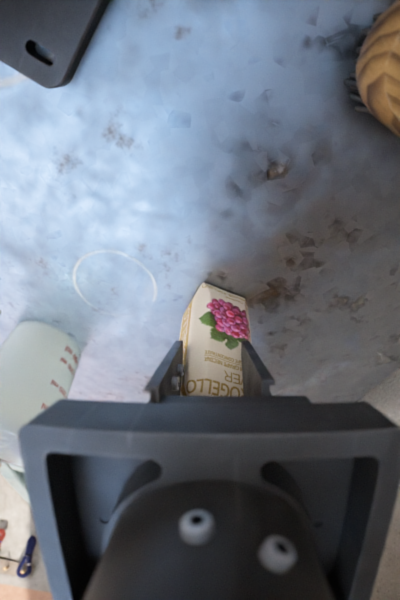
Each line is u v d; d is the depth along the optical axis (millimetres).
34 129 145
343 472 79
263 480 66
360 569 68
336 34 109
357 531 71
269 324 244
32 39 107
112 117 141
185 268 208
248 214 177
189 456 66
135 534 54
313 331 247
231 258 200
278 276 209
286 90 129
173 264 206
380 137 139
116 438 67
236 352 173
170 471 67
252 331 251
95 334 264
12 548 2433
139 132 146
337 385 305
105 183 167
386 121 100
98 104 137
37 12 100
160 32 114
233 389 154
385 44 80
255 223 181
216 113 139
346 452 65
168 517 55
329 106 132
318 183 161
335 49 113
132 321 249
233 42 116
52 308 243
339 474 79
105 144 151
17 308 245
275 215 176
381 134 138
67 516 77
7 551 2399
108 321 251
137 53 120
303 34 111
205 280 215
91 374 311
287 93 130
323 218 176
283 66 121
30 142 150
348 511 78
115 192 171
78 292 229
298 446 65
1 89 129
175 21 110
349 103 130
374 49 83
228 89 130
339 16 104
